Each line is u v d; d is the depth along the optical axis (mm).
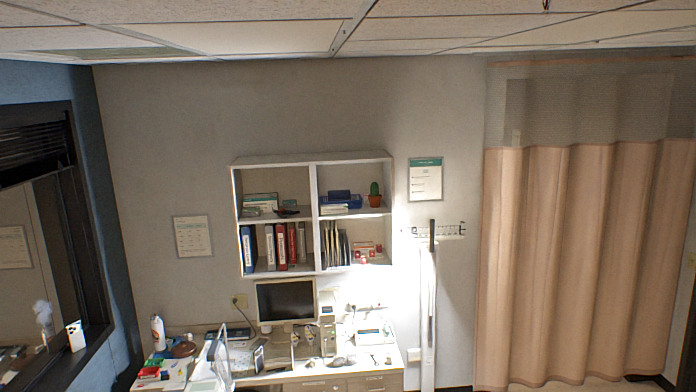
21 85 2026
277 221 2700
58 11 829
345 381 2715
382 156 2696
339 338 3050
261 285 2964
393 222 2742
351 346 2952
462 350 3425
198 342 3063
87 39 1294
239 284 3129
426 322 3174
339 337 3062
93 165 2637
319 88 2835
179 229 2987
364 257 2847
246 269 2784
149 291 3085
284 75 2796
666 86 2900
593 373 3755
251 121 2851
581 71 2951
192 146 2859
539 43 2198
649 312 3349
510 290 5260
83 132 2545
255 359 2666
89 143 2606
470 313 3348
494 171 2968
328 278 3175
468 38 1725
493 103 2956
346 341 3011
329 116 2885
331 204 2791
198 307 3146
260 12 925
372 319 3266
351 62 2811
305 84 2821
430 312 3113
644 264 3270
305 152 2931
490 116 2976
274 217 2739
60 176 2478
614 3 979
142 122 2795
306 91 2832
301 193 2977
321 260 2950
